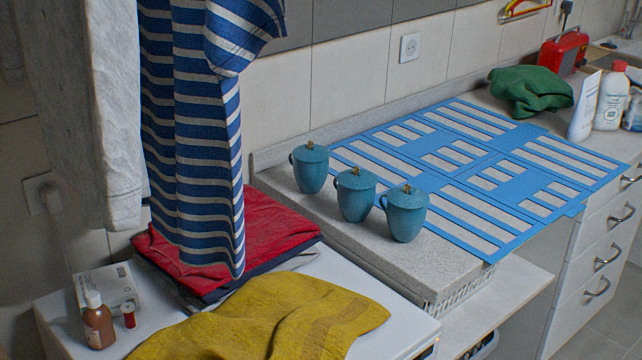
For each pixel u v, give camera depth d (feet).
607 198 6.164
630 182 6.503
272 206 4.750
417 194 4.351
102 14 2.157
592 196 5.815
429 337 3.952
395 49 5.994
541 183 5.277
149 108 3.241
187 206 3.185
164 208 3.460
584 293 6.941
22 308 4.312
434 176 5.323
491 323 5.667
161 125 3.161
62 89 2.835
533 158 5.700
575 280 6.522
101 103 2.240
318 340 3.596
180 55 2.767
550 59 7.109
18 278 4.200
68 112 2.564
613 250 7.106
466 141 5.931
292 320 3.705
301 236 4.445
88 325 3.600
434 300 4.070
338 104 5.745
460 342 5.447
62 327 3.859
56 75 2.842
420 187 5.155
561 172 5.484
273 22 2.605
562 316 6.727
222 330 3.673
